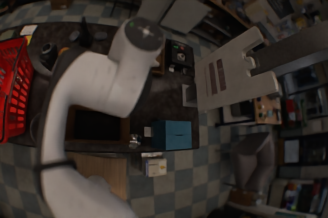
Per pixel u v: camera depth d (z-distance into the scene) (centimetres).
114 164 74.9
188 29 190.7
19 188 67.3
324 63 183.9
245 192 188.5
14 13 63.9
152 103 72.5
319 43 16.5
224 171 207.6
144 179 145.8
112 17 156.1
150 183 148.1
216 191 193.6
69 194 9.5
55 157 10.9
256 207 163.3
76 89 16.8
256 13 178.8
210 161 195.4
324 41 14.4
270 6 155.5
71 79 15.6
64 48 51.5
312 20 109.0
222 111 200.9
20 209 57.0
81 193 10.3
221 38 240.3
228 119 202.4
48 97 12.9
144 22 17.7
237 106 195.3
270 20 179.6
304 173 238.8
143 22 17.6
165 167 109.3
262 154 175.5
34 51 43.0
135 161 127.3
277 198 265.1
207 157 193.6
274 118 175.8
